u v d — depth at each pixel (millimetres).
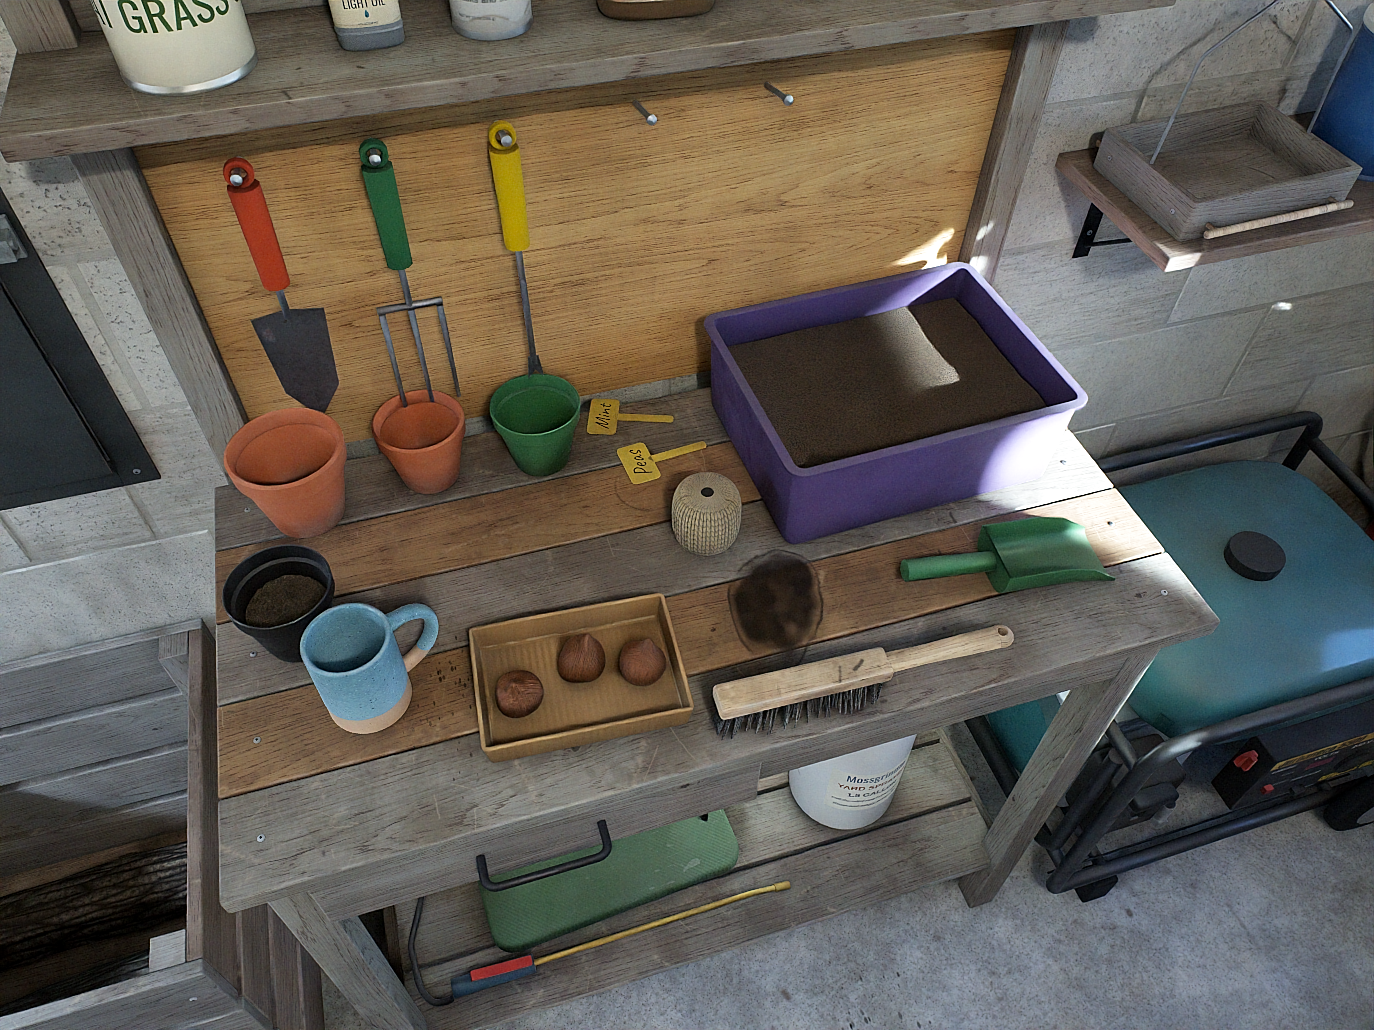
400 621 939
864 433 1122
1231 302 1591
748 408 1122
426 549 1117
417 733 970
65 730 1454
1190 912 1740
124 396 1119
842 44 858
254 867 883
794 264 1227
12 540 1216
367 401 1185
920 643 1044
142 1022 1135
